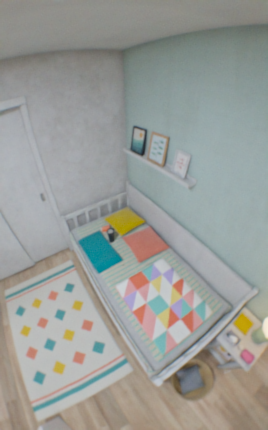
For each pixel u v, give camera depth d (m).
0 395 1.028
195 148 1.207
